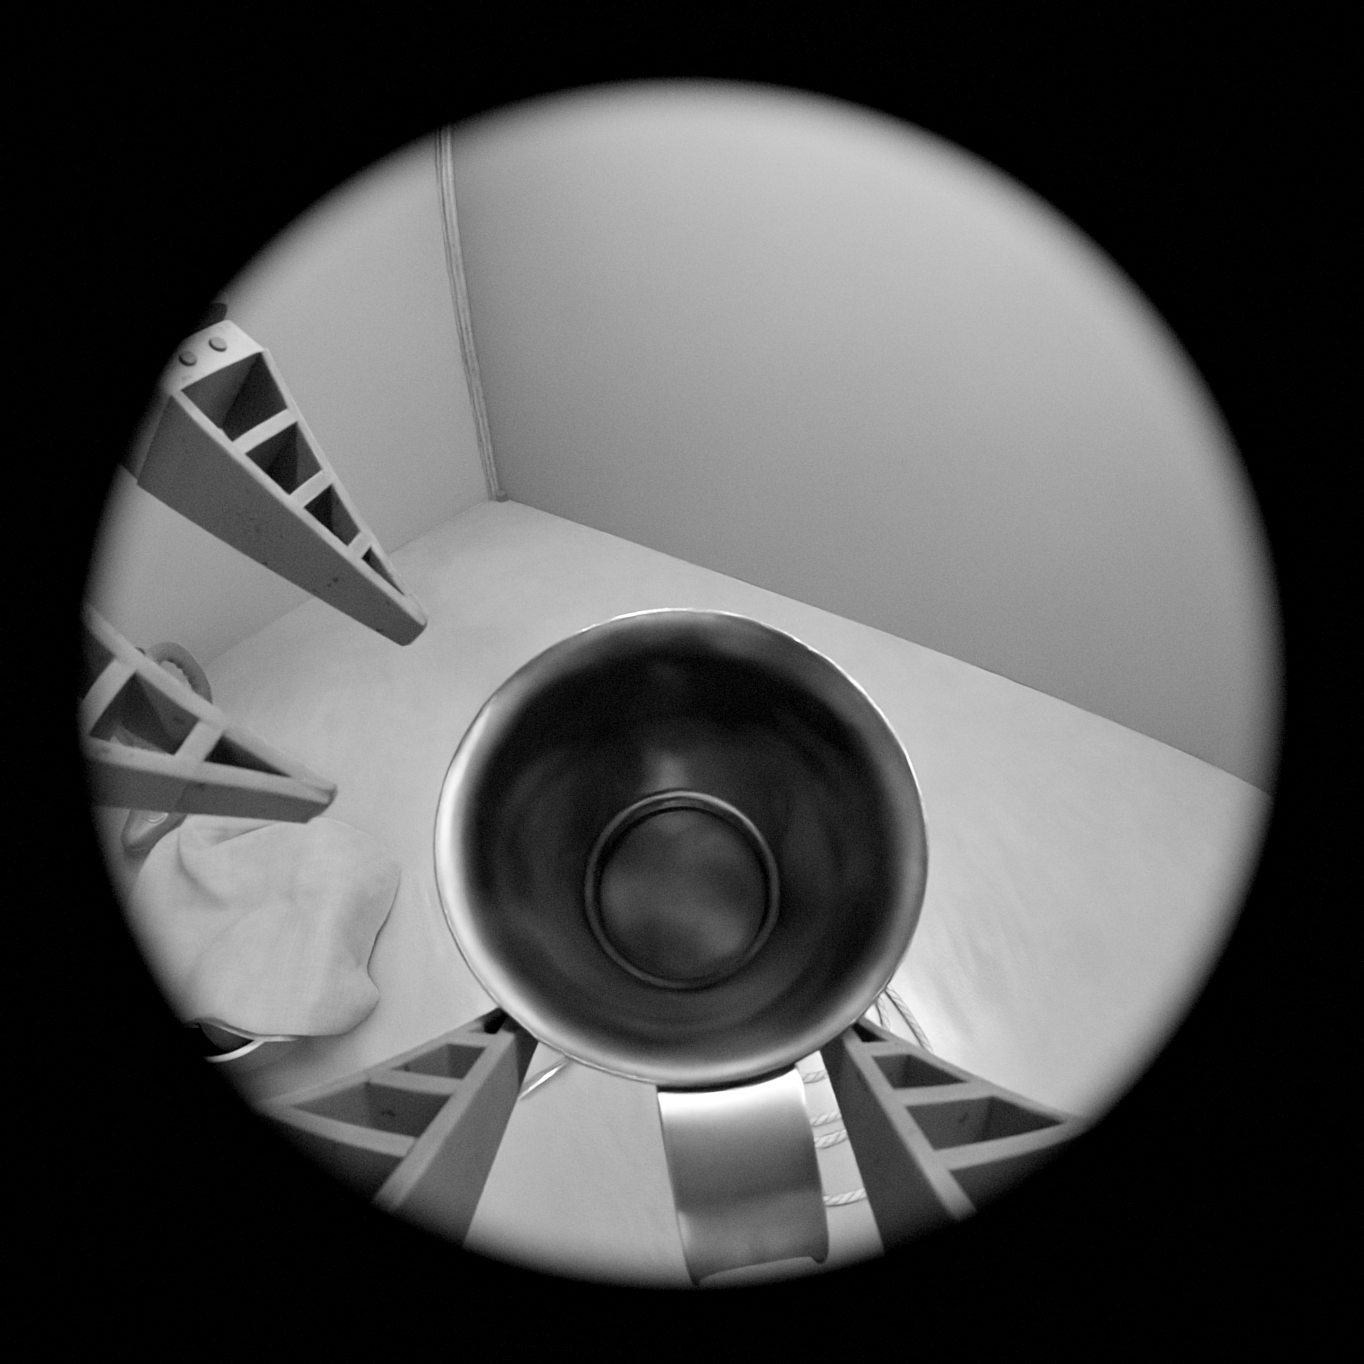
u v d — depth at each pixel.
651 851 0.190
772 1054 0.083
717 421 0.755
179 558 0.625
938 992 0.454
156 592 0.611
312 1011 0.354
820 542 0.789
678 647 0.136
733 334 0.665
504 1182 0.342
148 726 0.067
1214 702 0.605
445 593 0.852
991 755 0.656
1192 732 0.644
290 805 0.075
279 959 0.376
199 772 0.063
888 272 0.534
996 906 0.513
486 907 0.101
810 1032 0.085
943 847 0.562
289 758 0.076
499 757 0.120
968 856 0.554
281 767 0.074
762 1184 0.070
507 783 0.124
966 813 0.593
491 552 0.944
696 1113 0.077
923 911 0.510
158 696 0.063
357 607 0.109
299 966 0.370
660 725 0.161
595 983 0.121
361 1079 0.066
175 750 0.070
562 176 0.628
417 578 0.880
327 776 0.592
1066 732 0.688
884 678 0.749
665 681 0.146
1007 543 0.648
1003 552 0.657
